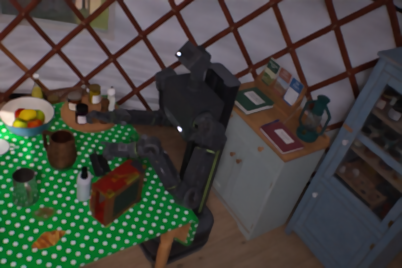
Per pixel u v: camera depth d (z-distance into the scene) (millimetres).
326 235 2531
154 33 2952
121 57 3109
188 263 2503
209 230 2430
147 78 3201
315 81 2787
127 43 2972
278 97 2534
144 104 3317
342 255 2457
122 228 1714
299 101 2466
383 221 2150
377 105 2099
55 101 2560
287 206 2709
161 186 1937
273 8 2595
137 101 3349
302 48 2710
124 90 3290
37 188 1781
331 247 2518
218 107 1838
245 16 2682
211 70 2002
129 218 1760
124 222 1739
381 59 1954
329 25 2500
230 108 1951
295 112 2527
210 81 1947
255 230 2671
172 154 3216
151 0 2799
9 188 1751
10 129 1915
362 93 2083
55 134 1836
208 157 1748
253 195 2566
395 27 2335
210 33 2869
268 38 2761
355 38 2516
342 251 2450
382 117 2069
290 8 2597
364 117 2106
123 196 1659
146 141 1571
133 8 2845
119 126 2204
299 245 2786
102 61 3133
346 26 2506
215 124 1735
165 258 2023
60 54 3050
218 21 2802
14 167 1843
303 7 2564
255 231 2683
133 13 2869
